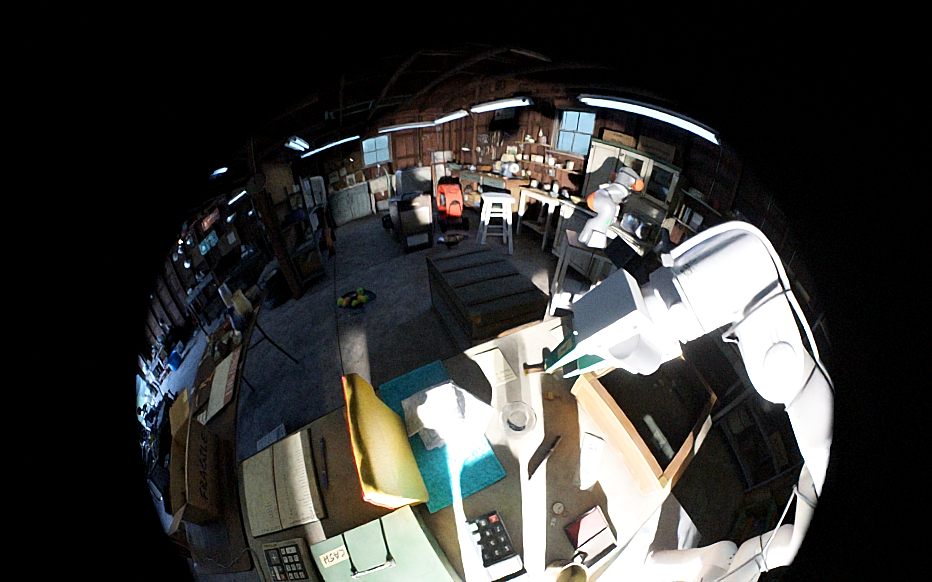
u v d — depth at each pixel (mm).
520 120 1806
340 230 3404
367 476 318
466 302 1236
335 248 2868
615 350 207
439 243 2698
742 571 115
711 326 128
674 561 352
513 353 776
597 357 283
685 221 1079
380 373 1600
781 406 835
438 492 543
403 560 379
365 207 3584
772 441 800
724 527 973
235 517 380
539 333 831
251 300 946
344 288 2171
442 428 601
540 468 580
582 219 1802
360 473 320
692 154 560
